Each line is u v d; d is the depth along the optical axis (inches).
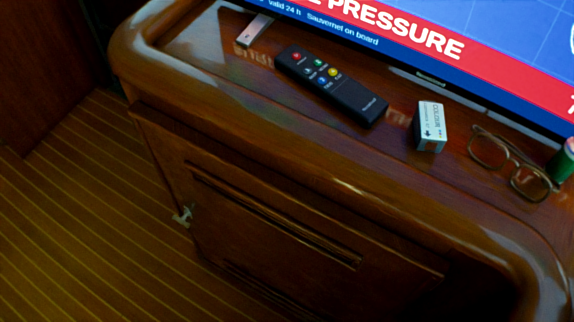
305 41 23.85
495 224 16.27
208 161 24.00
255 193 23.83
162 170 30.35
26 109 57.46
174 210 56.55
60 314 48.11
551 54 16.14
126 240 53.99
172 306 49.31
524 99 18.73
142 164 60.59
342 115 20.84
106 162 60.75
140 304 49.32
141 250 53.27
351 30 21.74
